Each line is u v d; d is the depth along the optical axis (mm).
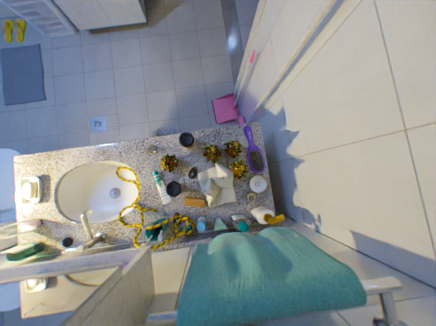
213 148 676
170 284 457
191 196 814
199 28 1797
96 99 1726
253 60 1102
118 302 274
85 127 1702
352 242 503
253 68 1123
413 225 342
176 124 1711
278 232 467
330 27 474
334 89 490
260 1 862
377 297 320
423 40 290
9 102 1707
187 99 1733
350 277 259
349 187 486
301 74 631
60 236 794
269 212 686
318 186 624
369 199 430
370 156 411
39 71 1734
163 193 803
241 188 818
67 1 1425
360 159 439
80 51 1767
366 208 442
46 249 789
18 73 1736
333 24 463
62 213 815
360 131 428
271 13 787
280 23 724
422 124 306
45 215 802
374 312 291
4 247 1040
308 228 716
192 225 774
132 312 310
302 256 330
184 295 272
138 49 1773
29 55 1752
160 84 1744
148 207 808
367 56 385
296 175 768
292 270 298
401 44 320
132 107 1722
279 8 715
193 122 1713
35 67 1740
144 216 804
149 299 387
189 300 261
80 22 1611
